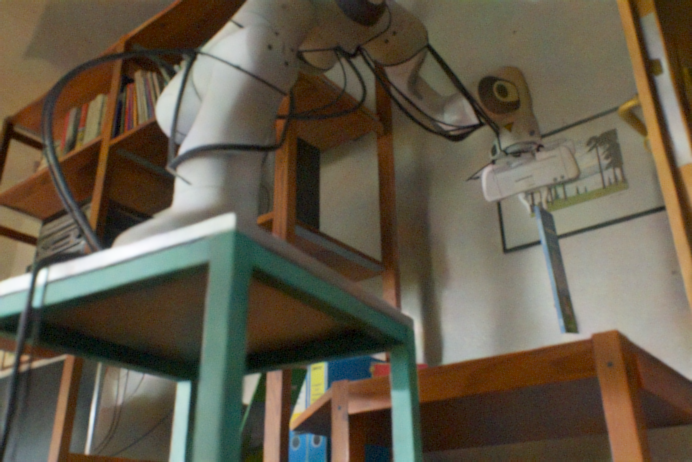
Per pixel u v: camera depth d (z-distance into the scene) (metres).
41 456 2.226
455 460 1.820
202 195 0.853
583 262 1.781
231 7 2.414
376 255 2.232
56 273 0.717
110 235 2.487
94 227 2.232
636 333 1.640
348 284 0.767
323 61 1.234
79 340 0.879
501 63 2.175
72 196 0.739
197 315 0.832
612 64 1.925
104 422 2.856
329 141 2.349
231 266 0.591
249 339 0.930
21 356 0.654
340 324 0.875
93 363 2.220
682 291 1.607
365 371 1.818
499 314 1.881
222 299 0.581
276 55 0.901
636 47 0.907
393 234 2.050
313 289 0.701
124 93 2.433
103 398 2.918
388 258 2.022
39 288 0.724
